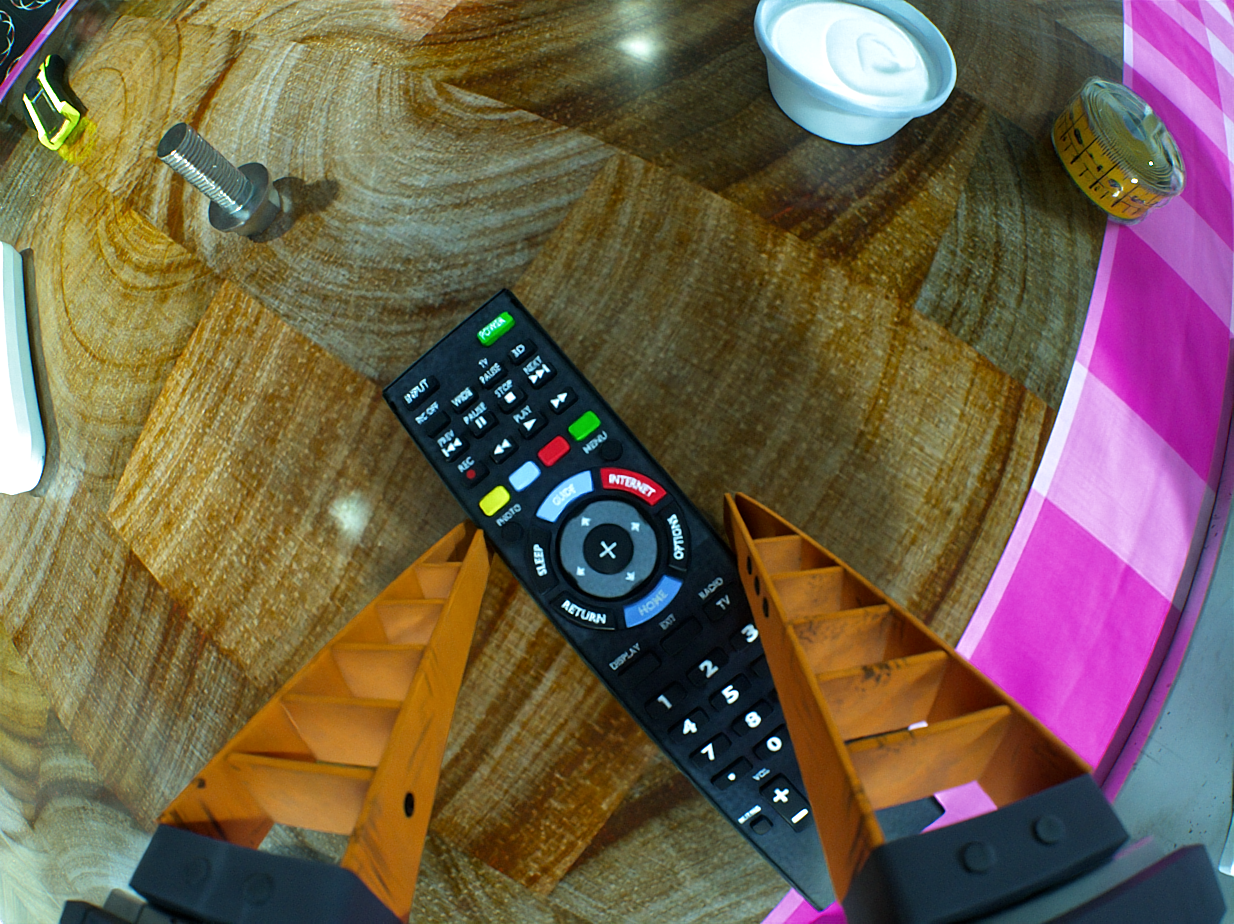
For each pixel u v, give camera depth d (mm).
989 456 156
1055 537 151
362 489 168
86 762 161
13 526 180
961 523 154
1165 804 120
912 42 153
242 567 168
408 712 82
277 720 82
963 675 78
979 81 176
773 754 130
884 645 100
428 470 167
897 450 159
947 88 141
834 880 64
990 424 157
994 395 158
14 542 179
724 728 132
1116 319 159
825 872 124
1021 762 65
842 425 161
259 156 193
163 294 187
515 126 183
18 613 174
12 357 174
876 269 167
